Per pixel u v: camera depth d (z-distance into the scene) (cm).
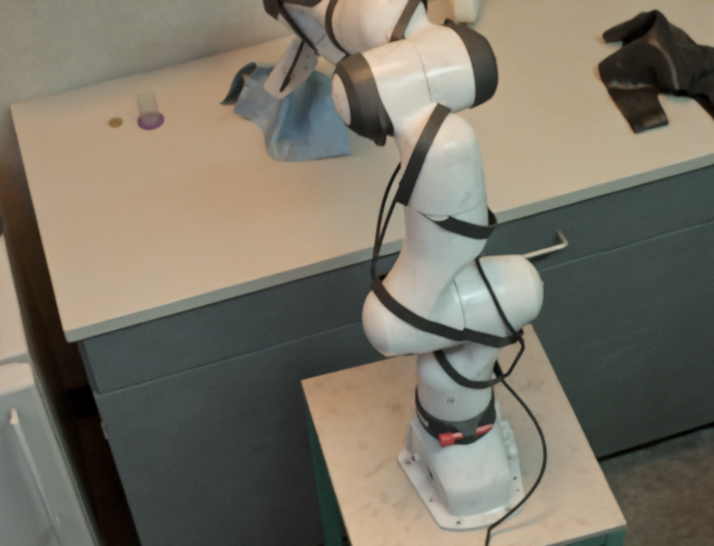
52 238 228.6
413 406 225.3
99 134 245.9
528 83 248.7
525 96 246.3
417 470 215.6
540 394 225.5
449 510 209.1
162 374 230.5
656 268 252.8
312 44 215.1
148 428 238.8
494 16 262.7
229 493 258.9
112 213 231.9
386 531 209.5
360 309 234.9
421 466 215.3
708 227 249.4
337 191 232.4
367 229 225.9
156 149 242.3
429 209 178.5
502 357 231.2
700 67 244.3
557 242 239.1
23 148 244.5
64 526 242.1
